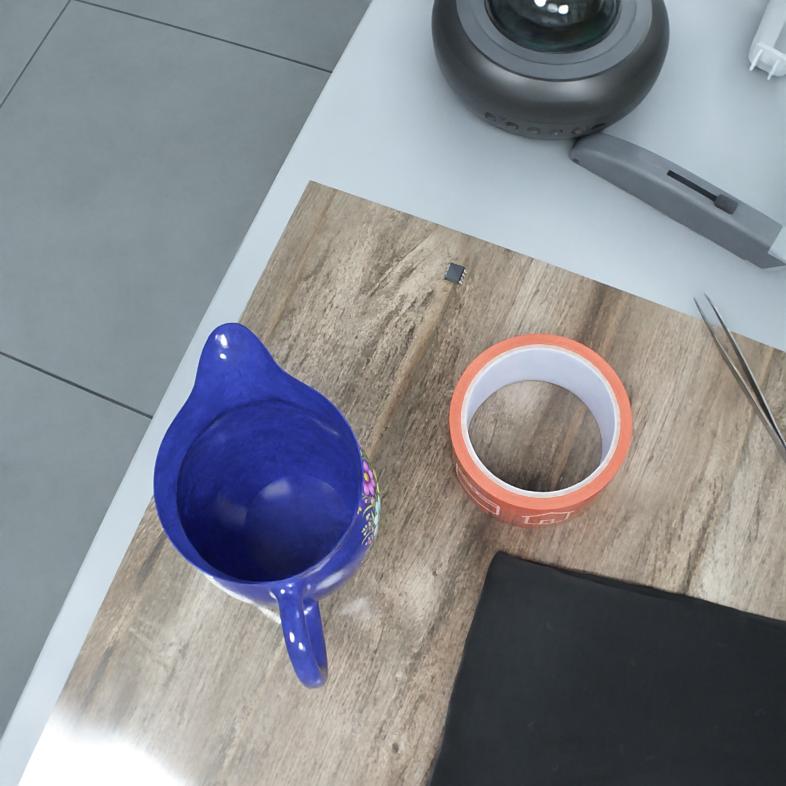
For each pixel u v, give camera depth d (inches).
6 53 63.17
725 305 23.25
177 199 58.73
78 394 55.27
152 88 61.38
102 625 21.74
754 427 22.28
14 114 61.53
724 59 25.40
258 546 21.97
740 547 21.47
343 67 25.91
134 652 21.52
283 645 21.40
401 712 20.83
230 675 21.26
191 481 20.35
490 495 20.25
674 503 21.86
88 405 55.03
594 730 20.10
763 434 22.22
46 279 57.64
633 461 22.21
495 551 21.78
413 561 21.81
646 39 22.55
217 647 21.46
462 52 22.84
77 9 63.91
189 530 20.18
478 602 21.13
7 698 50.22
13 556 52.59
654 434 22.37
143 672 21.37
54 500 53.44
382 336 23.47
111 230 58.37
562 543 21.74
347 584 21.74
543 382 22.90
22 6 64.38
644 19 22.66
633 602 20.79
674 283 23.49
